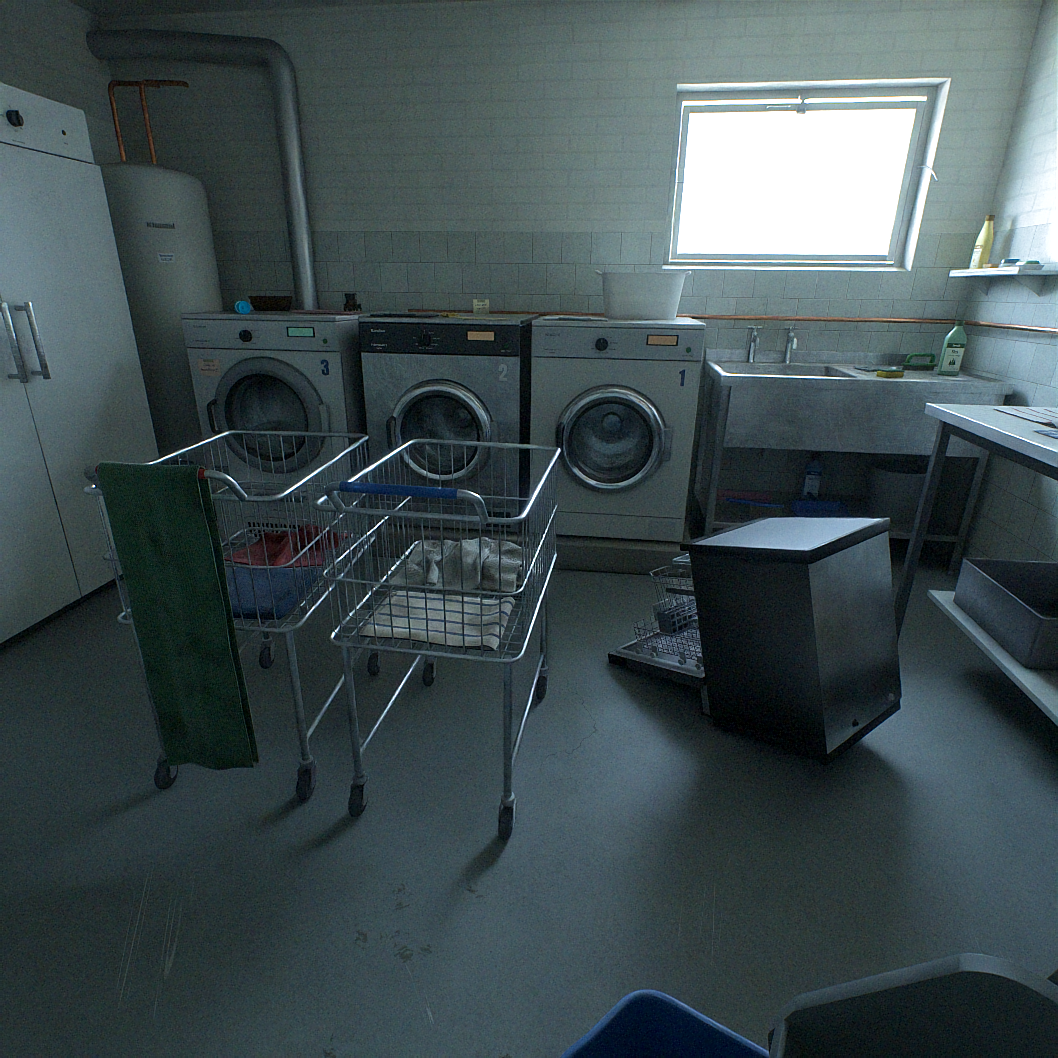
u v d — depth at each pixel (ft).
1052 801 5.435
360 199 10.858
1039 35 8.781
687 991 3.923
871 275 10.209
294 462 9.732
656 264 10.579
